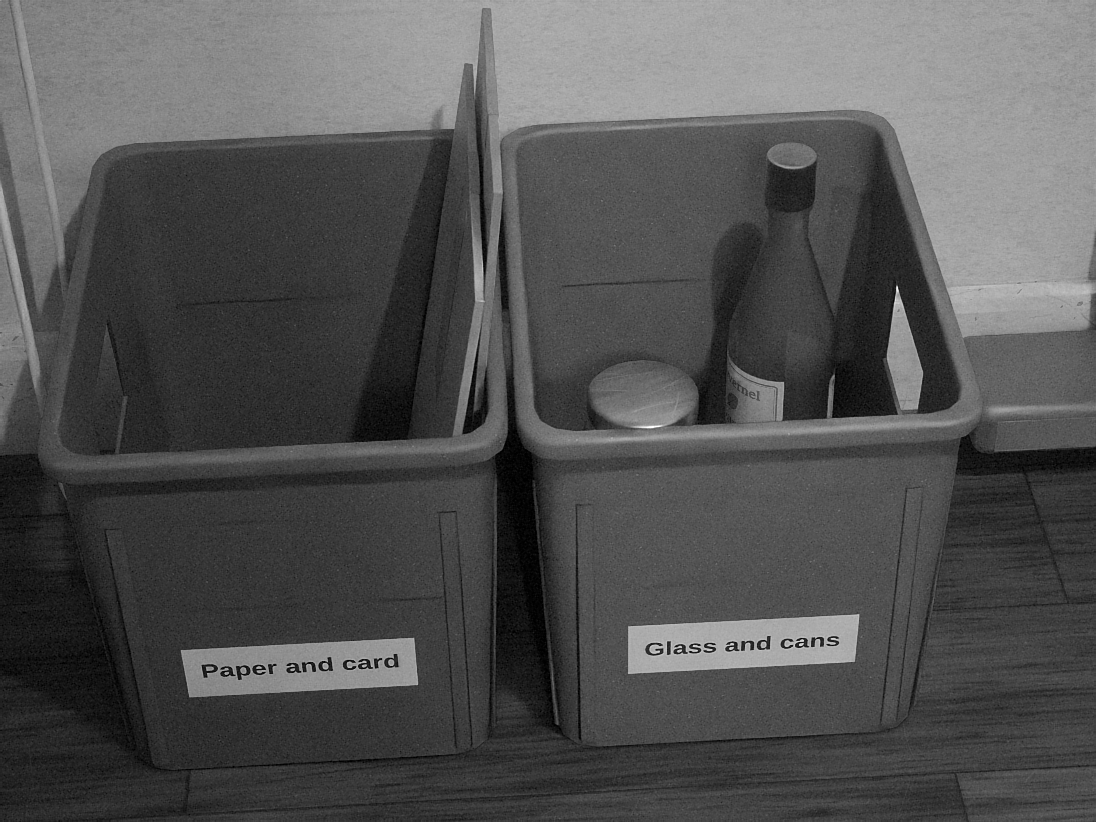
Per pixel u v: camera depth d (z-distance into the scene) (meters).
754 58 1.589
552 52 1.578
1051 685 1.534
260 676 1.433
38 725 1.527
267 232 1.615
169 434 1.699
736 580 1.400
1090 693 1.527
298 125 1.604
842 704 1.480
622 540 1.372
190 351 1.671
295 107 1.594
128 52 1.561
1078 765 1.477
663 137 1.585
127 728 1.482
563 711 1.487
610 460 1.328
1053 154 1.651
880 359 1.582
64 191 1.628
